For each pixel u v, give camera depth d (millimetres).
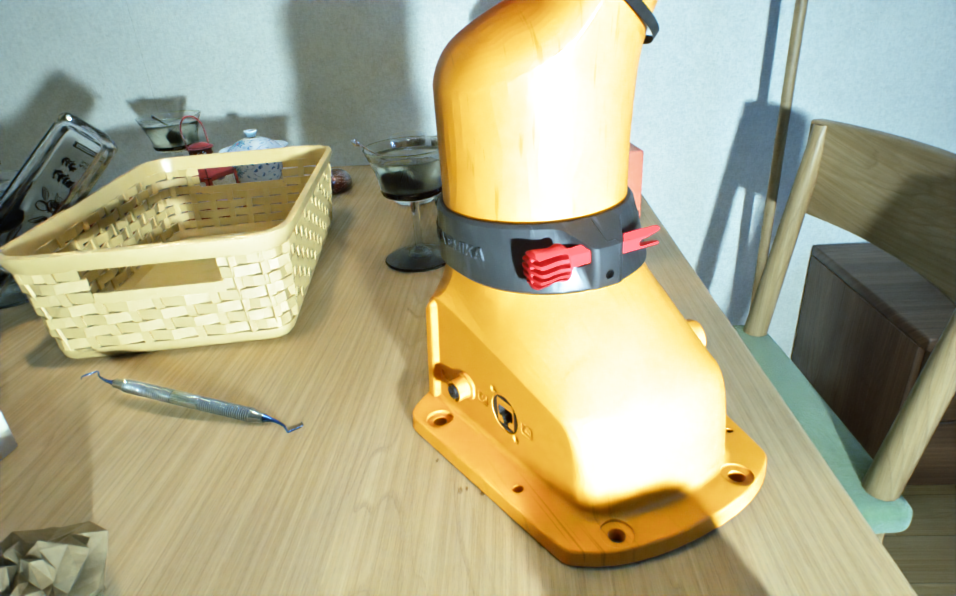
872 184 761
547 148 298
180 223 750
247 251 460
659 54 1159
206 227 759
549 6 282
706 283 1367
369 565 299
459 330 352
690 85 1181
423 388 432
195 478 364
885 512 638
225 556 310
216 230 759
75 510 347
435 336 378
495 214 319
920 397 599
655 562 289
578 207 315
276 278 483
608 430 290
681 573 283
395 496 340
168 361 491
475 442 360
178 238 747
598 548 287
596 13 275
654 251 626
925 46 1133
